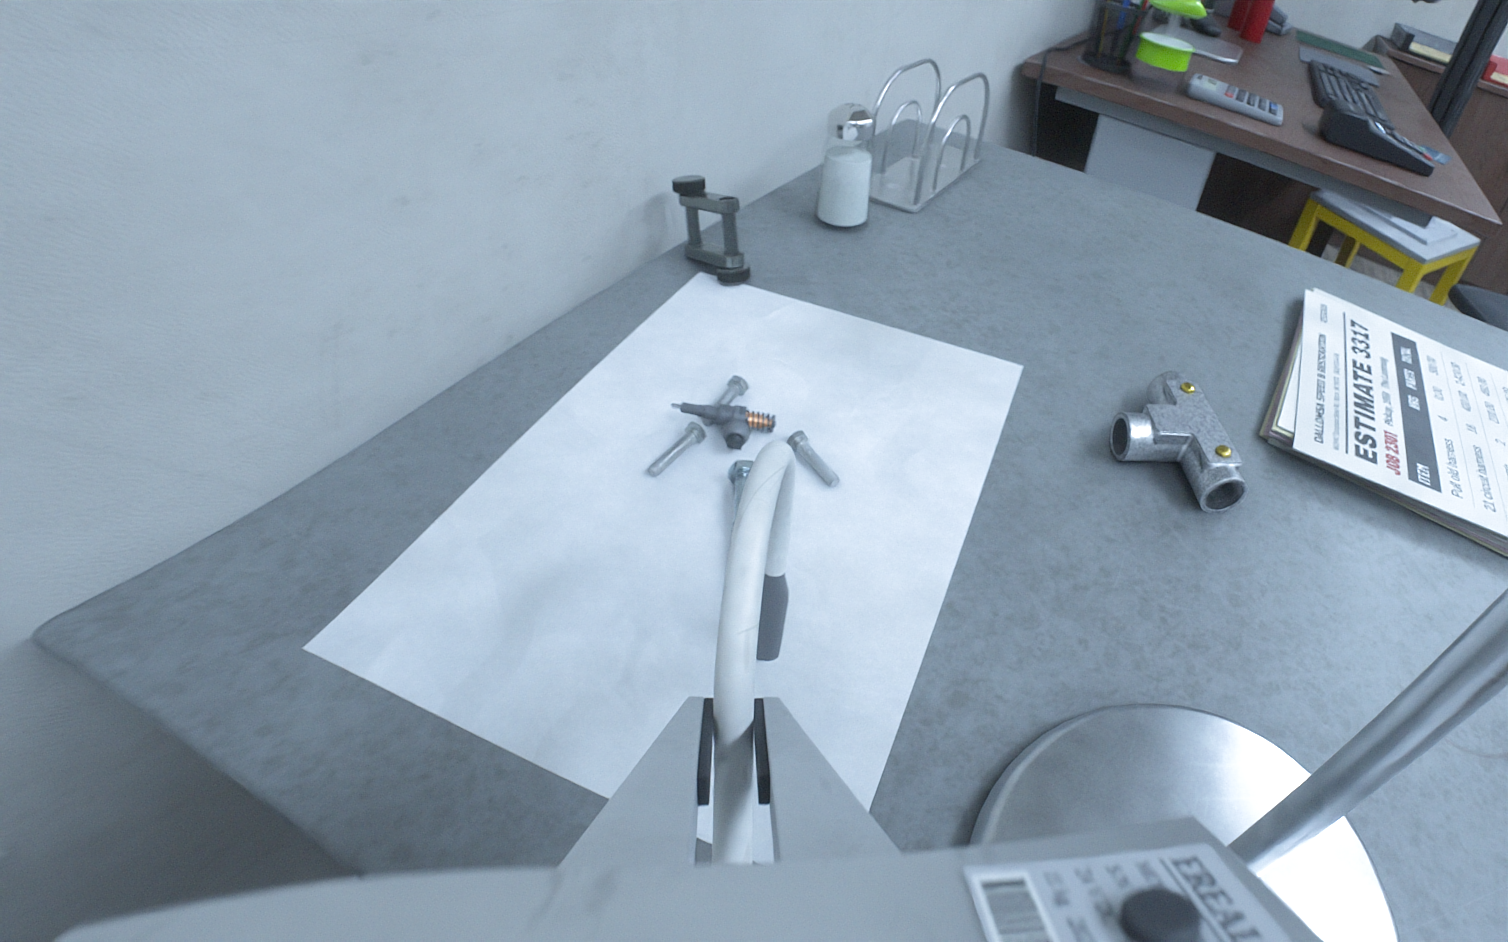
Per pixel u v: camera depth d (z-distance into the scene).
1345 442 0.410
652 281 0.445
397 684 0.226
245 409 0.264
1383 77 1.683
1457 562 0.367
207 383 0.248
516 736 0.223
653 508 0.311
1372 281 0.640
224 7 0.216
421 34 0.277
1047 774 0.237
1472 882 0.233
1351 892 0.215
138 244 0.218
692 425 0.341
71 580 0.234
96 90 0.199
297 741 0.206
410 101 0.284
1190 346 0.491
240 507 0.274
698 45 0.444
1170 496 0.373
